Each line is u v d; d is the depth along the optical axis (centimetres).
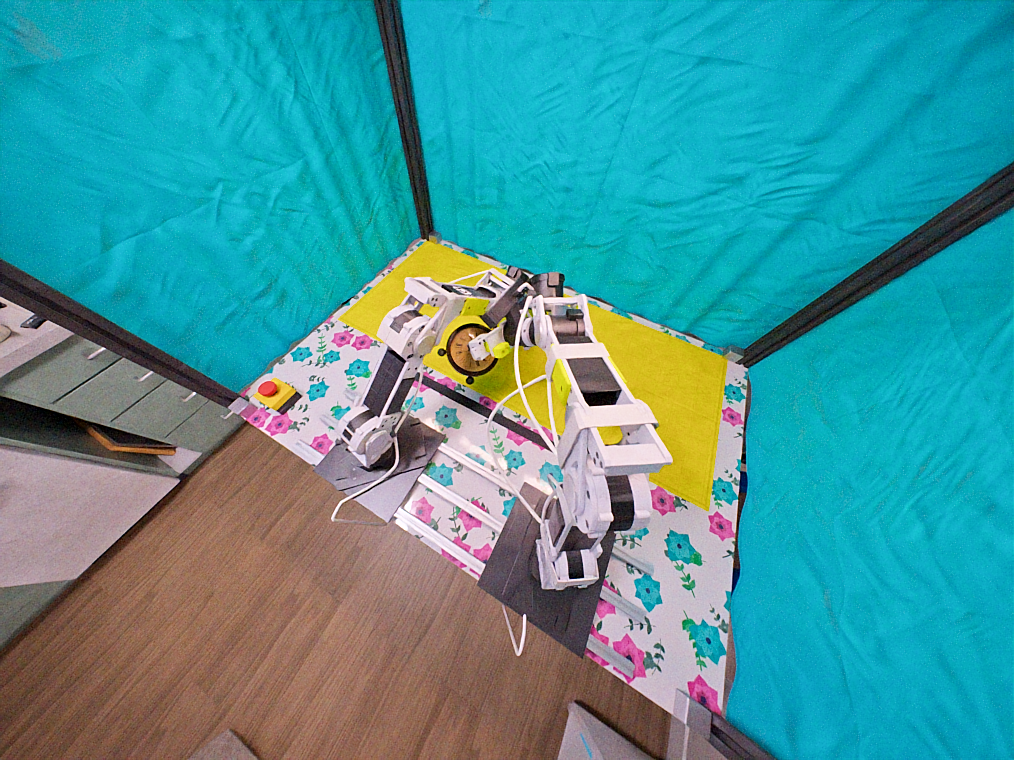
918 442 43.3
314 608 121.9
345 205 81.3
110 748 100.2
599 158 70.2
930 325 48.5
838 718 37.7
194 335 63.2
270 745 101.8
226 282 64.8
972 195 47.0
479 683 111.9
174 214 52.8
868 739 34.6
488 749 103.2
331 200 77.4
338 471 64.9
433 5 64.1
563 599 54.3
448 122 81.1
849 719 36.7
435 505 65.2
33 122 37.3
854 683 37.2
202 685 108.9
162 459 140.2
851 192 55.0
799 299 72.4
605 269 92.4
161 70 44.4
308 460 69.4
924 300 51.3
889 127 47.1
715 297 81.3
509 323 55.9
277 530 136.3
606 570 57.8
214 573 126.9
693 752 96.8
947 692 30.4
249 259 66.3
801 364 71.2
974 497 35.3
